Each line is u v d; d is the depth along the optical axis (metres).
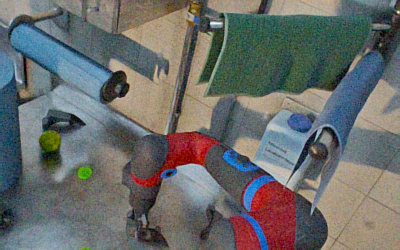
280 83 0.785
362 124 1.024
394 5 0.819
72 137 1.457
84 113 1.571
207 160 0.986
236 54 0.672
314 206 0.631
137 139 1.482
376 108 0.988
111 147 1.463
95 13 0.922
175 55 1.241
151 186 1.046
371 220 1.135
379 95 0.970
